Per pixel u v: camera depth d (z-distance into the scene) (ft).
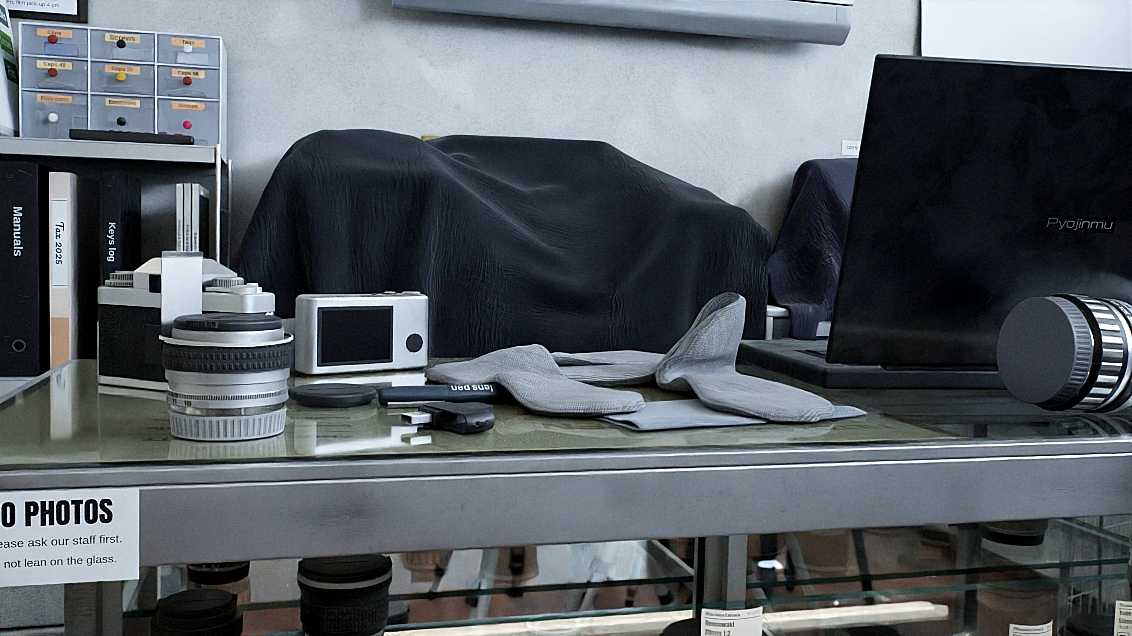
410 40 6.241
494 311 5.221
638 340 5.419
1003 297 2.527
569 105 6.526
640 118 6.655
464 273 5.206
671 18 6.371
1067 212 2.472
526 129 6.465
